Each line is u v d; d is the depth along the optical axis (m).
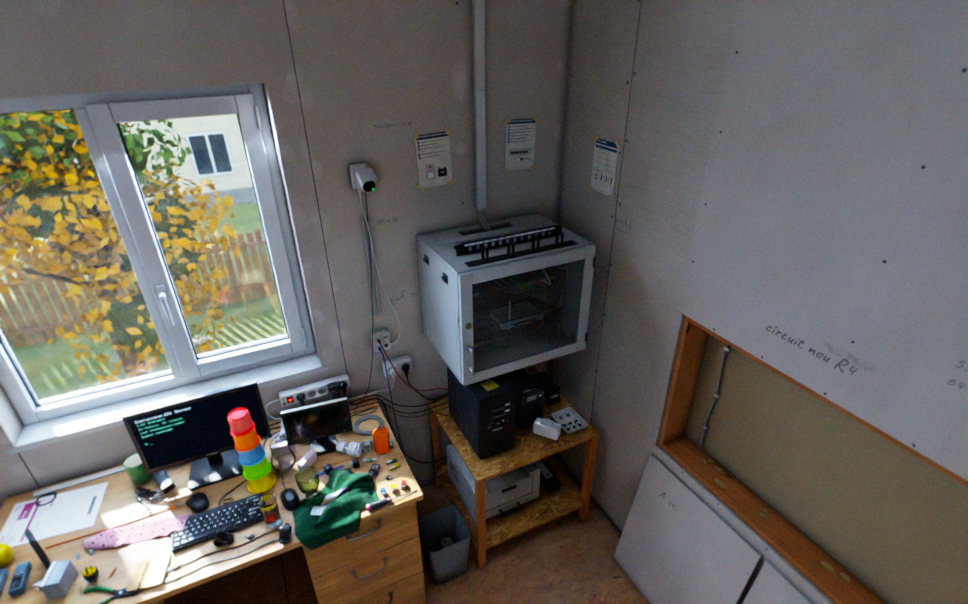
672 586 2.166
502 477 2.517
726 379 1.946
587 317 2.220
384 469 2.012
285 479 1.976
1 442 1.843
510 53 2.030
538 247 1.998
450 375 2.350
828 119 1.288
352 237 2.078
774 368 1.604
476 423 2.172
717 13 1.495
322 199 1.960
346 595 2.007
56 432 1.934
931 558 1.431
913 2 1.086
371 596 2.076
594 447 2.419
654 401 2.143
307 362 2.307
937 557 1.417
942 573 1.415
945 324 1.163
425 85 1.942
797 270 1.451
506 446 2.275
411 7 1.805
